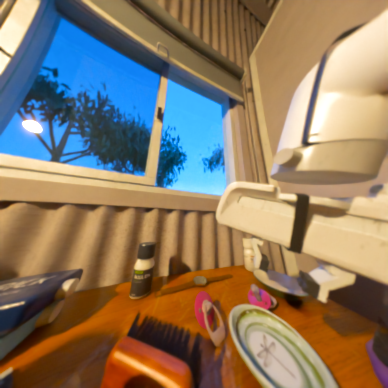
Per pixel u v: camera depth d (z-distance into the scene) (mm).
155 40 536
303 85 127
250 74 899
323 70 112
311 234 114
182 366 99
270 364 130
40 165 322
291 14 637
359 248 101
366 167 93
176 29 575
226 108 755
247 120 699
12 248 251
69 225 283
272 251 509
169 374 96
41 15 449
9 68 367
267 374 123
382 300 309
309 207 118
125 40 561
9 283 191
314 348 159
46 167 325
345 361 153
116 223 326
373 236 98
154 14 546
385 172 315
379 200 99
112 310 200
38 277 201
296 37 587
